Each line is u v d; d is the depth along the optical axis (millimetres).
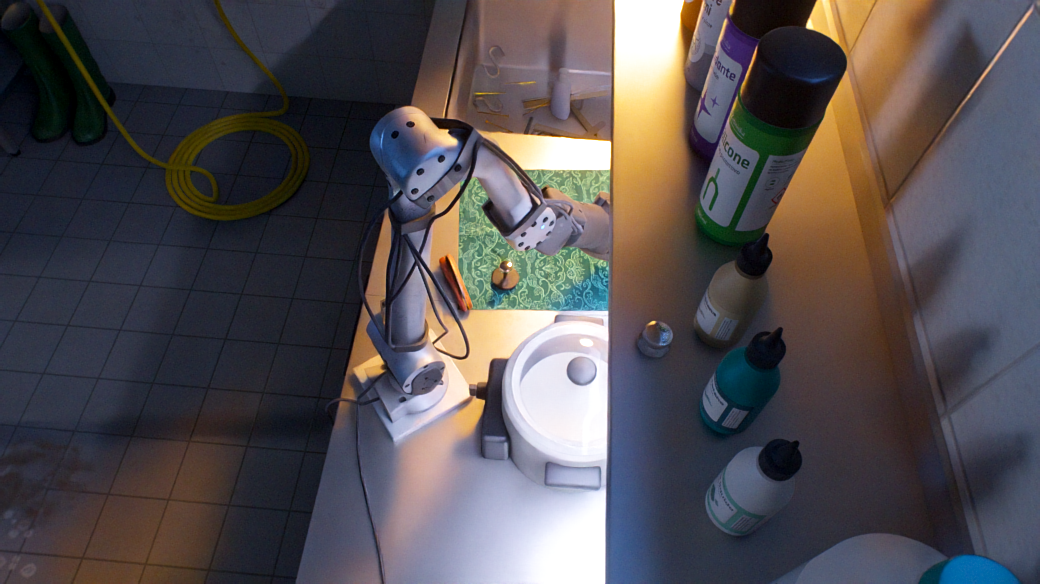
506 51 1801
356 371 1053
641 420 544
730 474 454
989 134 489
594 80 1819
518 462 953
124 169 2454
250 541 1784
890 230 616
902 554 305
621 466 523
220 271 2232
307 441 1933
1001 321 460
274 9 2361
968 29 524
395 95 2635
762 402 488
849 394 561
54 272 2211
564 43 1766
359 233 2331
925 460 520
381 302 940
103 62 2615
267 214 2363
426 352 922
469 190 1268
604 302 1145
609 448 532
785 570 486
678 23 816
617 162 692
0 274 2201
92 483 1853
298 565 1756
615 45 791
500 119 1731
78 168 2450
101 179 2426
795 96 494
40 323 2110
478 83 1800
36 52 2392
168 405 1979
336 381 2034
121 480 1859
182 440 1924
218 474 1876
